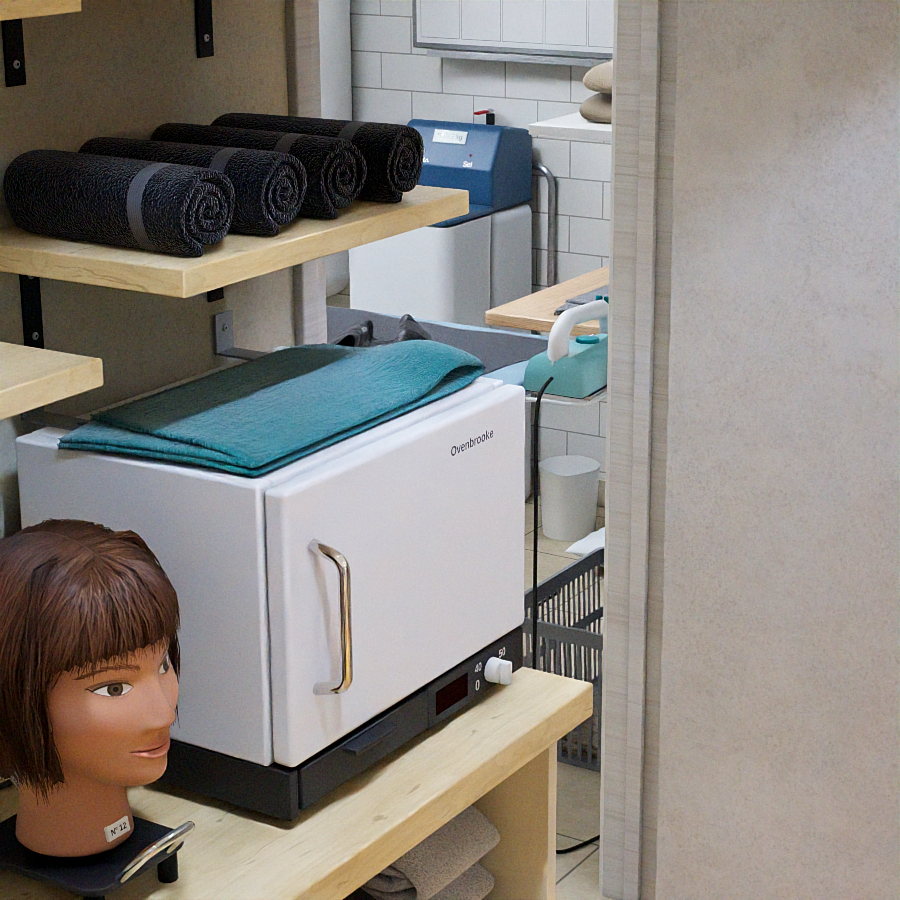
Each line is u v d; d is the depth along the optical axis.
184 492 1.828
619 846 3.538
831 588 3.149
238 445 1.831
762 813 3.317
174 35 2.091
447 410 2.016
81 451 1.887
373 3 5.612
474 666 2.108
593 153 5.362
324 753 1.894
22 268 1.838
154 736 1.677
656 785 3.463
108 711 1.646
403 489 1.931
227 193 1.801
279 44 2.240
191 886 1.775
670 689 3.345
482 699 2.150
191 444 1.843
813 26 2.931
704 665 3.300
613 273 3.254
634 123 3.167
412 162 2.044
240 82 2.193
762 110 3.003
